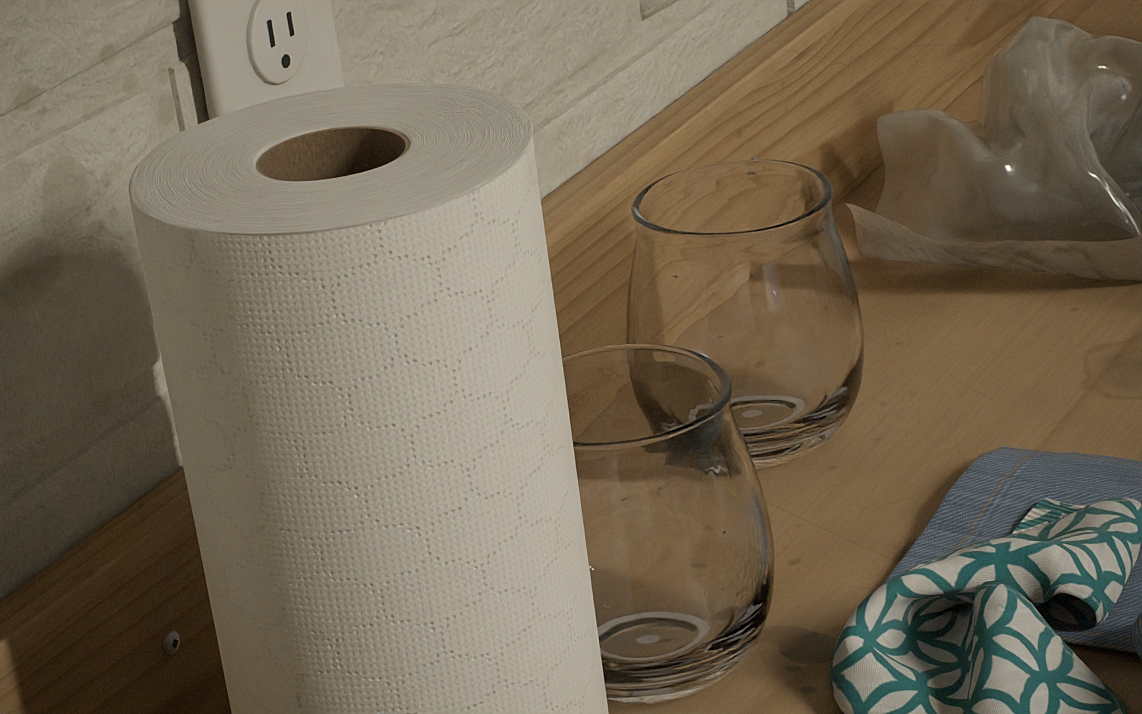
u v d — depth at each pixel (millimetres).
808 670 953
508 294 768
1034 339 1165
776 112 1253
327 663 790
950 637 953
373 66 1018
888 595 934
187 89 927
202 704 936
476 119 796
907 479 1068
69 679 875
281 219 744
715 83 1221
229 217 750
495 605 791
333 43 977
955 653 943
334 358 750
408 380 756
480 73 1079
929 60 1392
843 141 1317
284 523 775
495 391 771
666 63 1205
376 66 1019
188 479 805
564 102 1144
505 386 774
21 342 870
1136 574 978
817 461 1089
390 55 1026
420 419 761
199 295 755
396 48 1029
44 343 879
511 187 763
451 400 763
